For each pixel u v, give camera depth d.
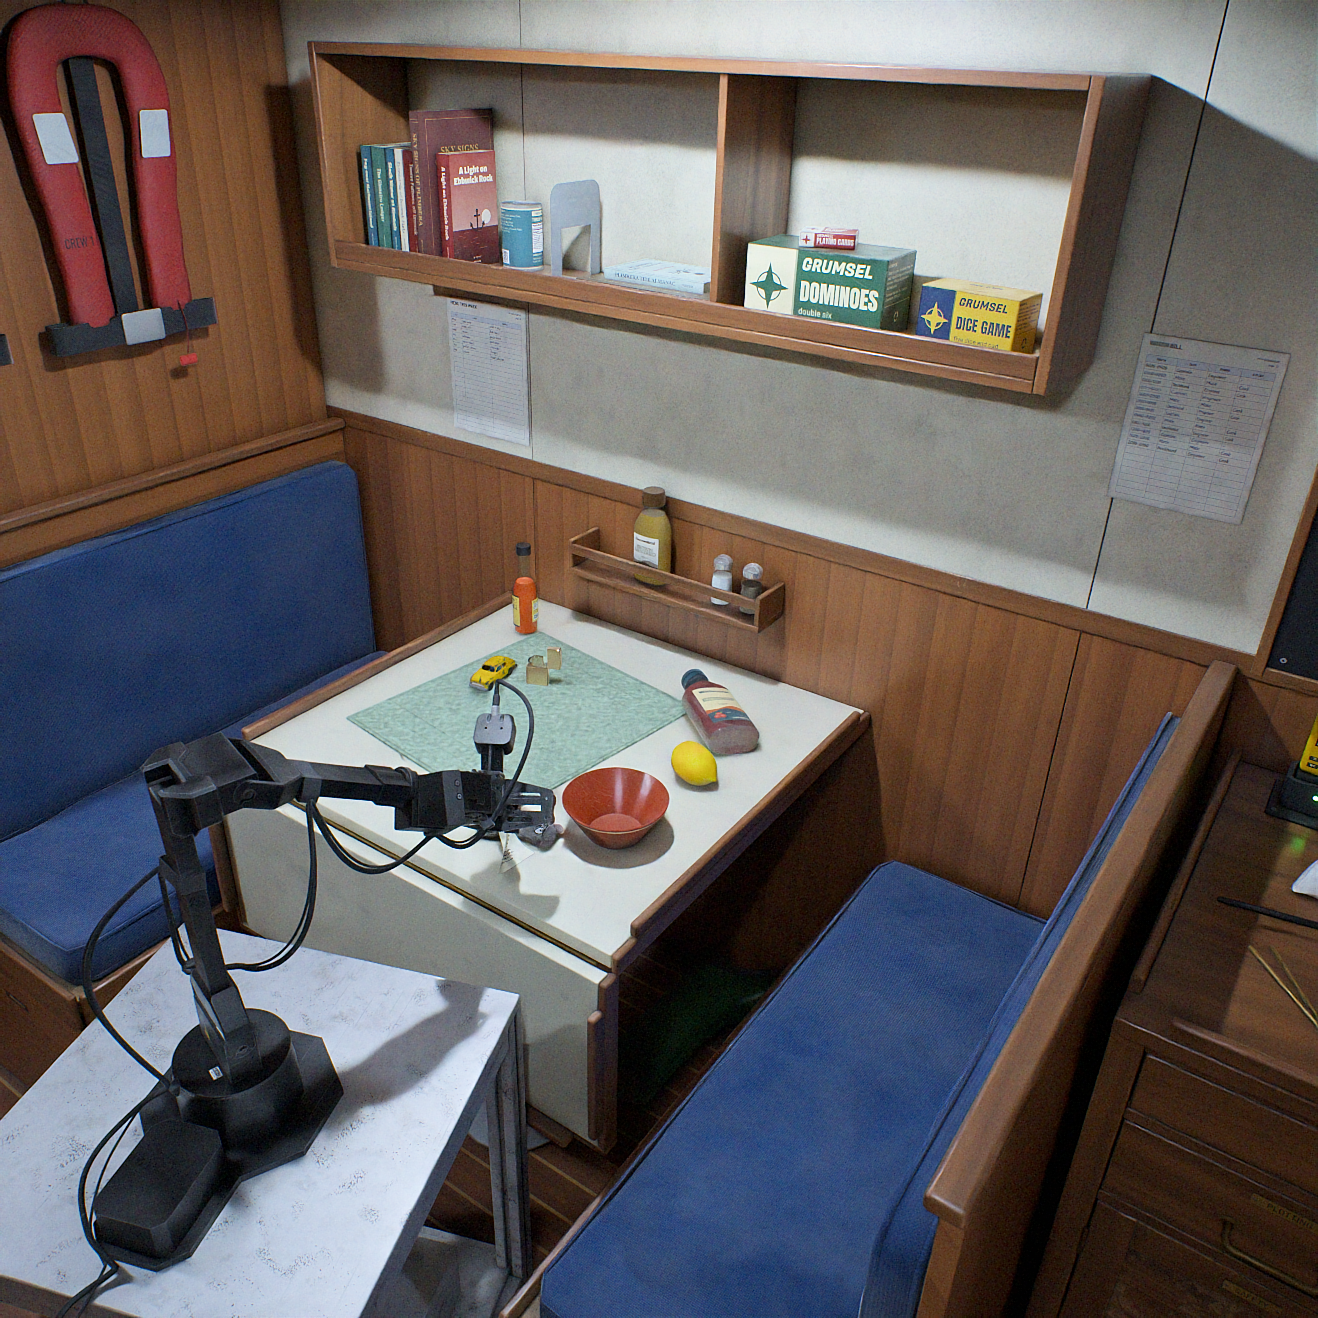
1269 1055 1.115
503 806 1.403
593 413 1.997
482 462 2.196
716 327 1.559
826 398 1.728
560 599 2.225
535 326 1.995
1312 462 1.388
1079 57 1.362
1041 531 1.617
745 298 1.570
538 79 1.798
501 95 1.849
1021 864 1.854
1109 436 1.513
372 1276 1.096
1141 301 1.427
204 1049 1.230
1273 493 1.426
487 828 1.320
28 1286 1.082
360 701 1.891
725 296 1.571
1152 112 1.341
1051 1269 1.363
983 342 1.422
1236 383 1.399
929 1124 1.493
